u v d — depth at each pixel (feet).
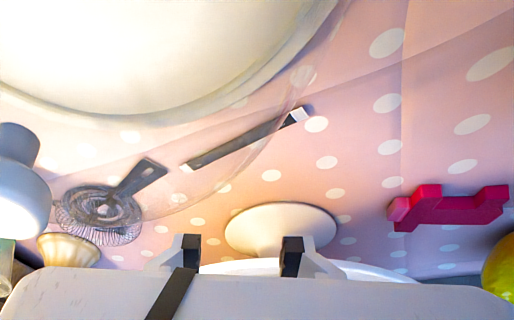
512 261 1.279
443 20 0.821
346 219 1.398
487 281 1.333
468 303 0.542
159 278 0.624
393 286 0.576
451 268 1.614
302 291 0.580
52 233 1.699
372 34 0.837
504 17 0.830
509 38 0.858
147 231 1.610
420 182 1.196
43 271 0.653
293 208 1.343
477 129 1.024
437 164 1.128
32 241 1.800
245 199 1.359
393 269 1.670
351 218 1.390
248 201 1.367
